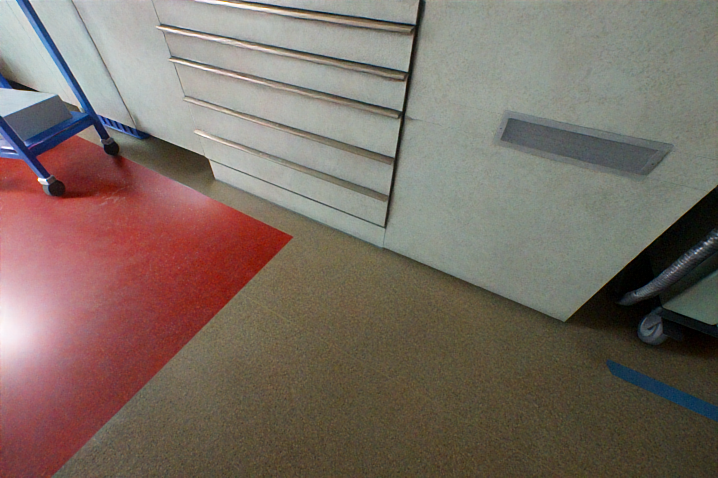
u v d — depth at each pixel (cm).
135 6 100.6
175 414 73.0
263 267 106.6
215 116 114.6
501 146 71.3
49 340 85.2
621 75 54.1
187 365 81.3
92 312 91.7
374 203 101.5
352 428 72.1
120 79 131.0
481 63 63.1
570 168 66.8
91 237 113.9
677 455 71.1
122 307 93.2
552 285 87.5
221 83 102.5
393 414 74.6
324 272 106.0
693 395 80.8
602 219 70.0
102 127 146.3
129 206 127.5
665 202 62.3
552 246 80.2
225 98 106.0
